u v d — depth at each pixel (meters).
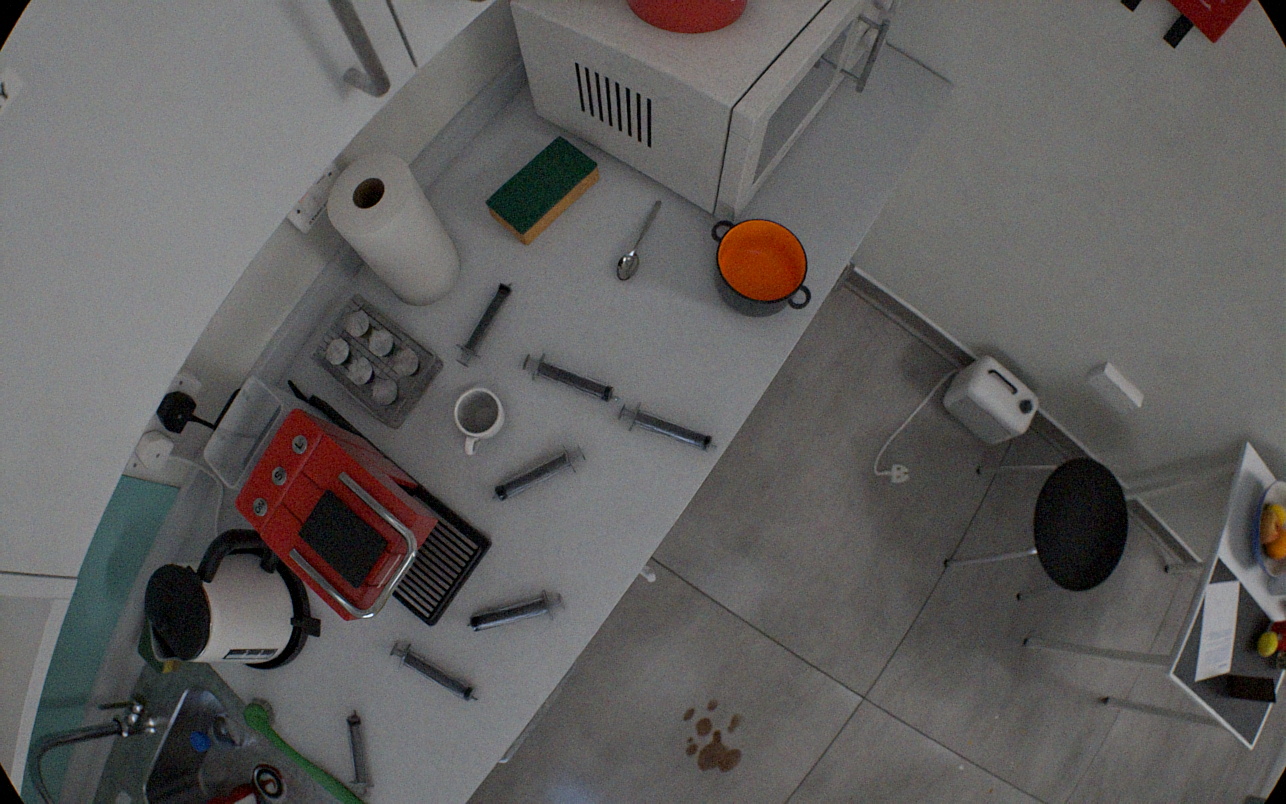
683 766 1.594
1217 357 0.986
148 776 0.747
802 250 0.846
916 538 1.718
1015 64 0.865
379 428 0.877
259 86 0.259
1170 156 0.754
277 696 0.793
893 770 1.575
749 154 0.747
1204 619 0.936
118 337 0.261
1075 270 1.171
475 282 0.921
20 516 0.228
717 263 0.843
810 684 1.639
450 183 0.957
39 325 0.202
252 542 0.698
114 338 0.258
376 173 0.707
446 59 0.809
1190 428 1.219
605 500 0.855
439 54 0.789
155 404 0.314
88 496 0.283
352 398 0.887
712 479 1.760
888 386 1.809
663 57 0.691
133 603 0.763
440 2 0.332
